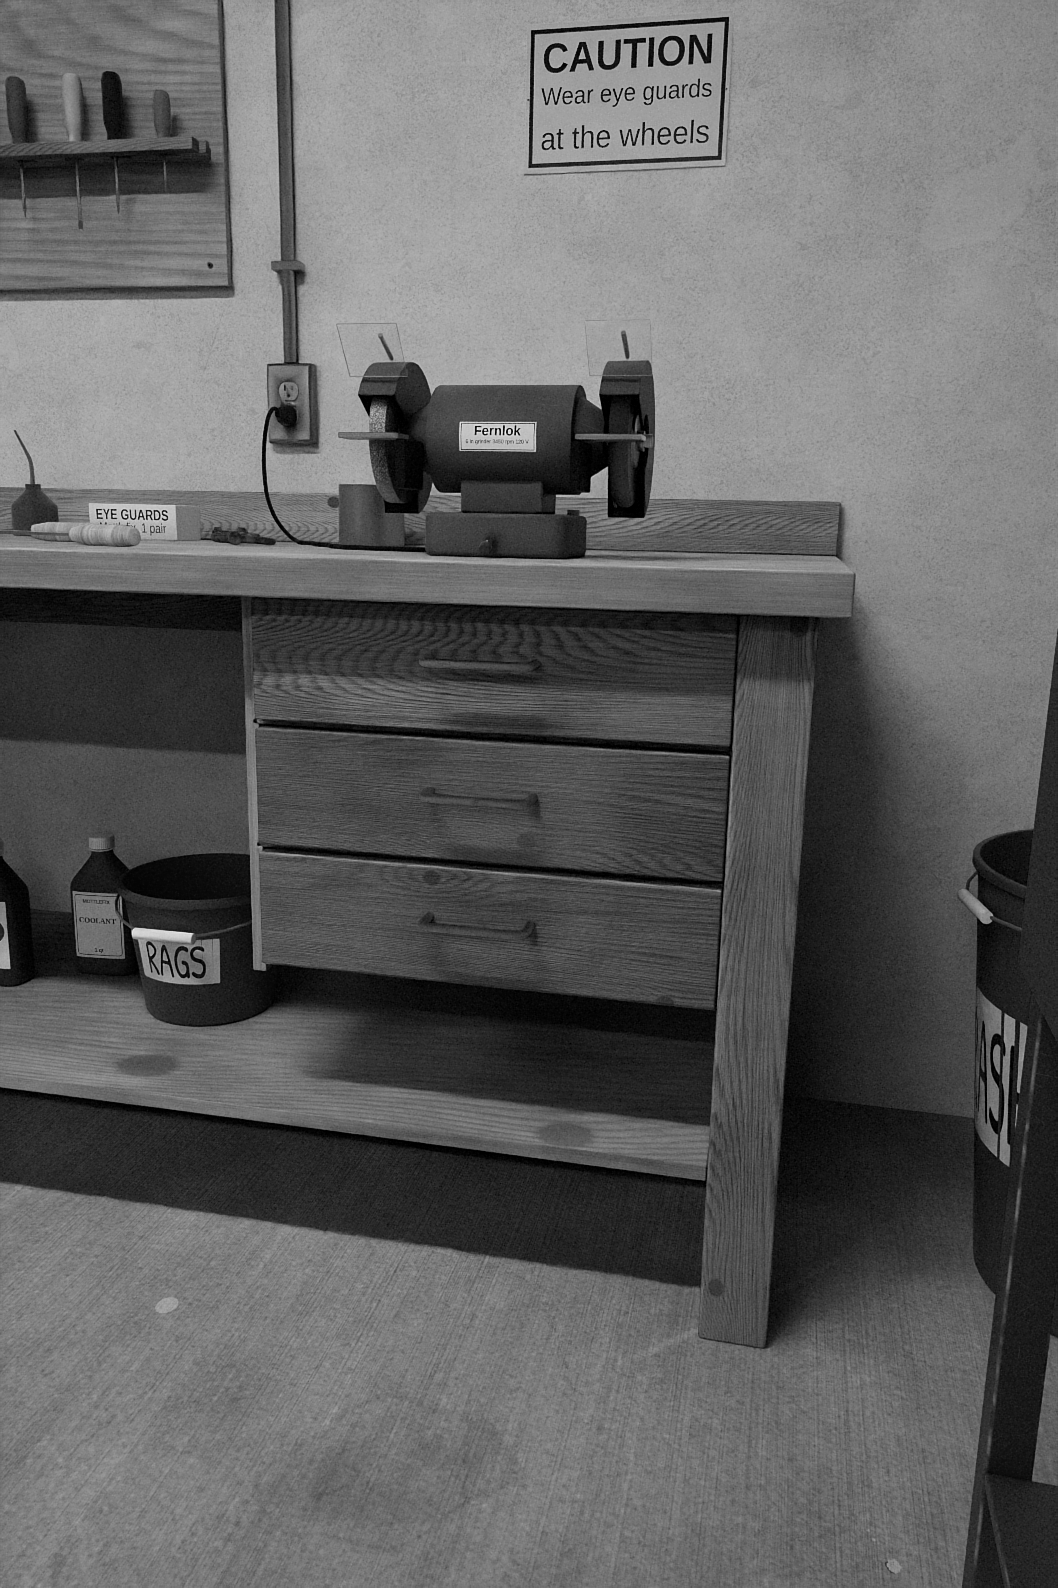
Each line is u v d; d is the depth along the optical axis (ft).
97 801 7.233
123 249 6.399
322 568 4.192
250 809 4.709
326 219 6.199
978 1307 4.900
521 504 4.581
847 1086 6.591
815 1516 3.852
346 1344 4.597
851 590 3.824
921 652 6.018
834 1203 5.625
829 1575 3.639
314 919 4.686
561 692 4.275
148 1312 4.760
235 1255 5.134
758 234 5.771
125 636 6.957
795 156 5.665
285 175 6.127
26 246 6.513
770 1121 4.411
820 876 6.373
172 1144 6.026
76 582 4.409
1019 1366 3.064
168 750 7.055
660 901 4.363
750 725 4.116
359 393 4.509
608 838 4.354
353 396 6.365
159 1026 5.675
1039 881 2.775
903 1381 4.466
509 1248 5.221
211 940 5.527
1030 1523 2.981
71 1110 6.349
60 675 7.103
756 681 4.079
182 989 5.603
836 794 6.262
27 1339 4.595
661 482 6.116
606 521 6.140
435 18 5.880
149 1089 5.053
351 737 4.488
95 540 4.905
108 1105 6.409
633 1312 4.817
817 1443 4.156
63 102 6.154
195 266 6.334
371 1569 3.624
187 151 6.051
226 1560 3.646
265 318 6.379
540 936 4.494
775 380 5.894
